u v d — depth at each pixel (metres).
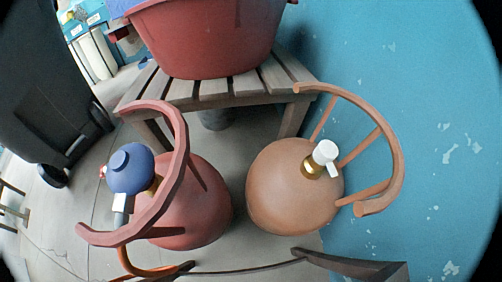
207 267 0.379
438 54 0.061
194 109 0.341
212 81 0.325
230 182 0.581
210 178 0.276
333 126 0.357
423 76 0.098
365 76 0.217
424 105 0.107
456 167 0.057
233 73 0.327
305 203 0.220
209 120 0.663
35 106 0.250
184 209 0.217
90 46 0.934
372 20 0.150
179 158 0.125
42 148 0.317
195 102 0.324
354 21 0.192
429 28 0.058
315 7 0.290
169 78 0.352
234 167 0.622
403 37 0.107
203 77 0.316
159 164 0.263
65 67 0.336
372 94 0.210
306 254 0.289
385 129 0.151
